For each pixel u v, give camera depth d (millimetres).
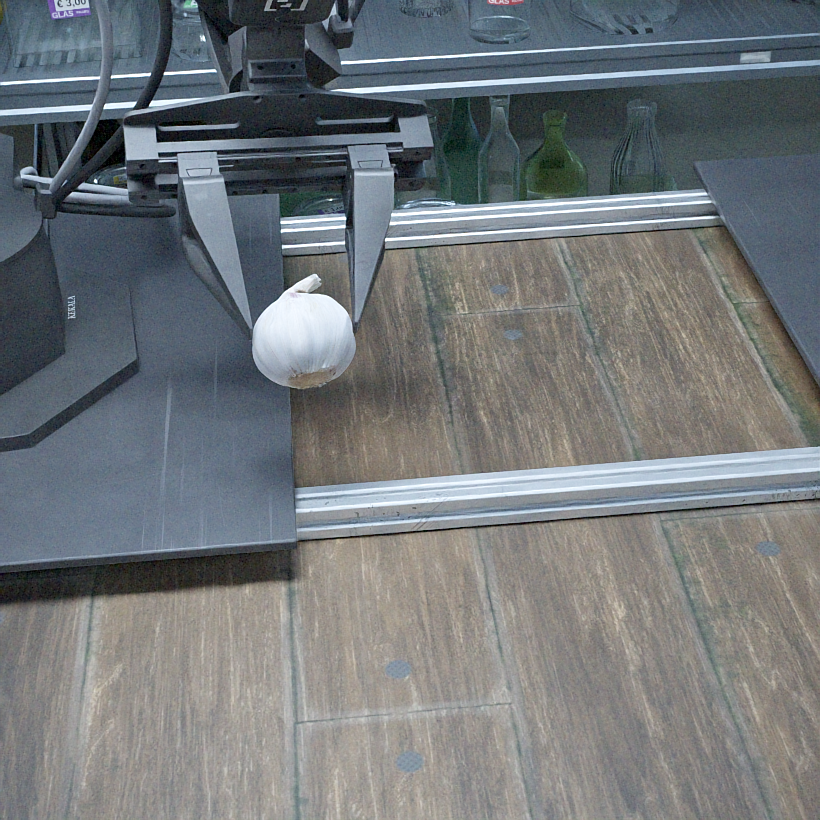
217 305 899
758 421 830
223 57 793
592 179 2937
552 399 853
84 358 837
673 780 620
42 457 776
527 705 657
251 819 610
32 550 714
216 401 814
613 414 839
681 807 608
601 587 720
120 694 670
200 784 626
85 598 724
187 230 734
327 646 692
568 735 642
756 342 897
